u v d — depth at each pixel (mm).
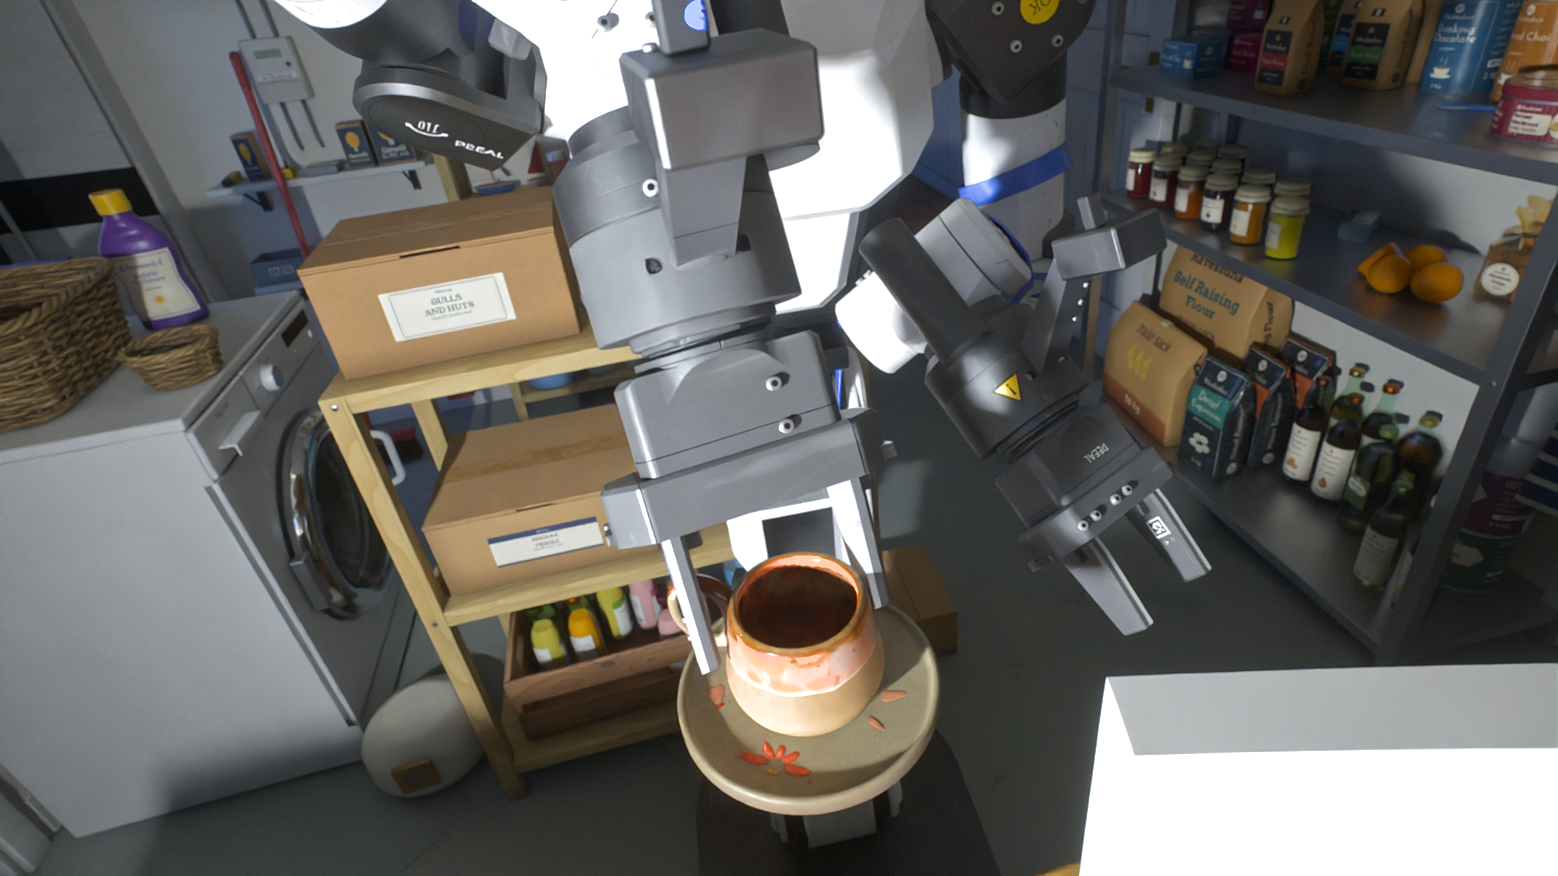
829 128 564
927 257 502
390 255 1090
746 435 316
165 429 1251
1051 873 490
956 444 2515
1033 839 1415
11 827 1517
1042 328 478
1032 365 498
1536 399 1615
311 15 471
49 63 2147
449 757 1547
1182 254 2319
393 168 2459
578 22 267
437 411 1525
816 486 322
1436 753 217
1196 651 1737
